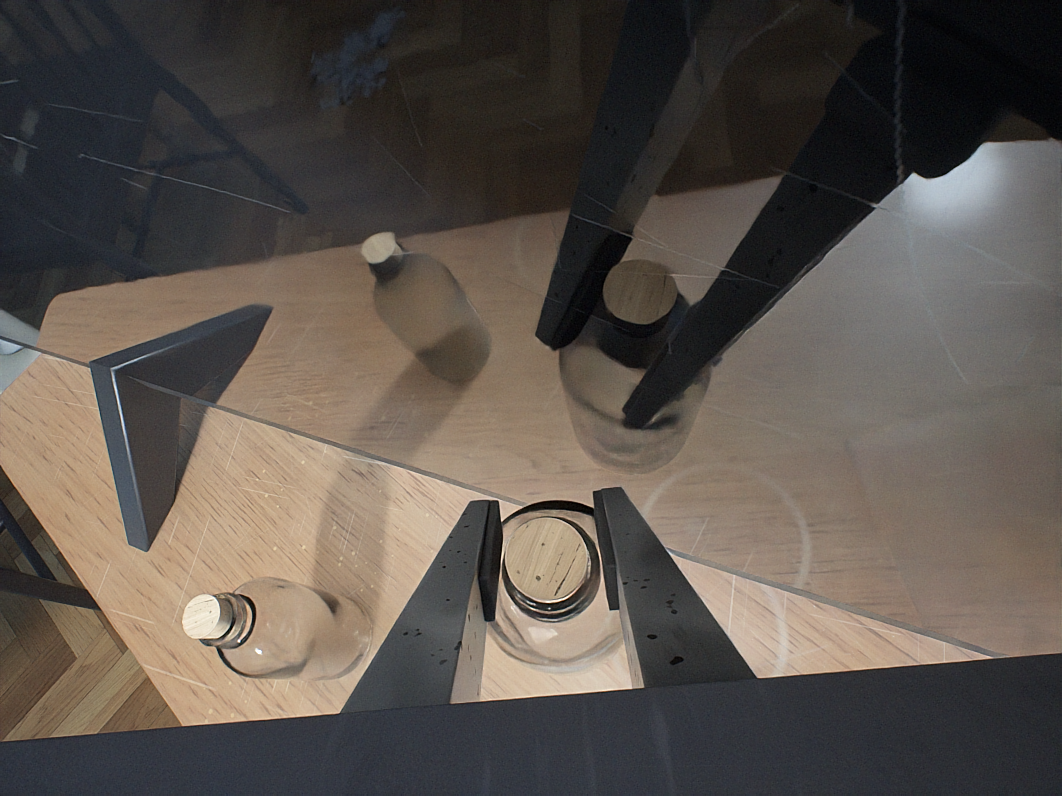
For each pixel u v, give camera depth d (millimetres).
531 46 56
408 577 347
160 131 92
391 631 108
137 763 58
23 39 82
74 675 1282
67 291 208
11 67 90
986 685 56
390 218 91
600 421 141
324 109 74
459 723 59
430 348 136
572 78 57
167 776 57
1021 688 56
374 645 339
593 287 89
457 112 67
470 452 218
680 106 56
